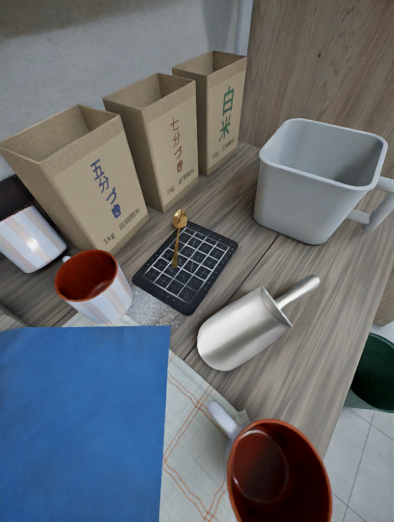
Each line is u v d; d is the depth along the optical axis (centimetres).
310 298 36.7
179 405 28.6
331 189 32.4
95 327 34.5
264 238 44.3
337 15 53.5
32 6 30.3
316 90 65.3
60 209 32.1
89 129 36.8
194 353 32.3
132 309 36.4
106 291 28.7
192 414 28.1
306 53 61.2
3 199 38.0
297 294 33.7
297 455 22.8
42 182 28.2
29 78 33.5
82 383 30.2
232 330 33.5
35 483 24.7
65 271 31.4
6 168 36.7
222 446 26.2
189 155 46.8
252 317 34.6
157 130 36.3
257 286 38.2
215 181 55.1
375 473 83.2
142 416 27.9
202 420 27.7
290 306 36.0
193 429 27.2
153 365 31.2
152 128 35.3
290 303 36.3
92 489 24.3
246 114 81.8
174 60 51.1
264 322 34.2
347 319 34.6
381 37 51.8
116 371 30.9
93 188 32.5
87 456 25.8
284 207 39.3
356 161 42.0
